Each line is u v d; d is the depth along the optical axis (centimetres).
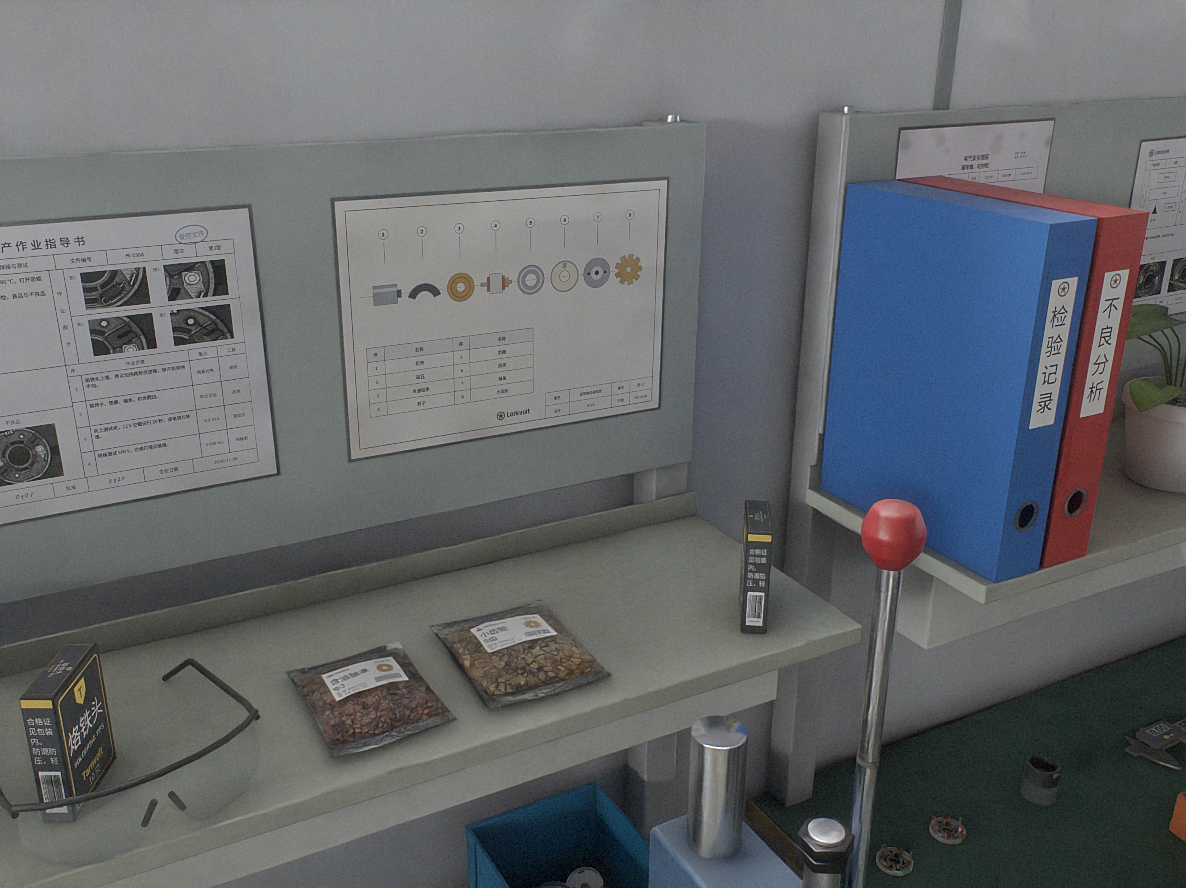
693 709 99.6
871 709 71.0
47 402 81.9
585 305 100.5
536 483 104.3
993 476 99.9
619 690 85.8
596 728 94.9
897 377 108.4
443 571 102.8
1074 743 150.1
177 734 80.4
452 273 93.5
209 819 72.2
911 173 113.6
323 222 87.2
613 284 101.2
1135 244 96.1
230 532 91.7
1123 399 122.7
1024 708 157.3
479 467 100.8
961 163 116.4
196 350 85.7
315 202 86.4
